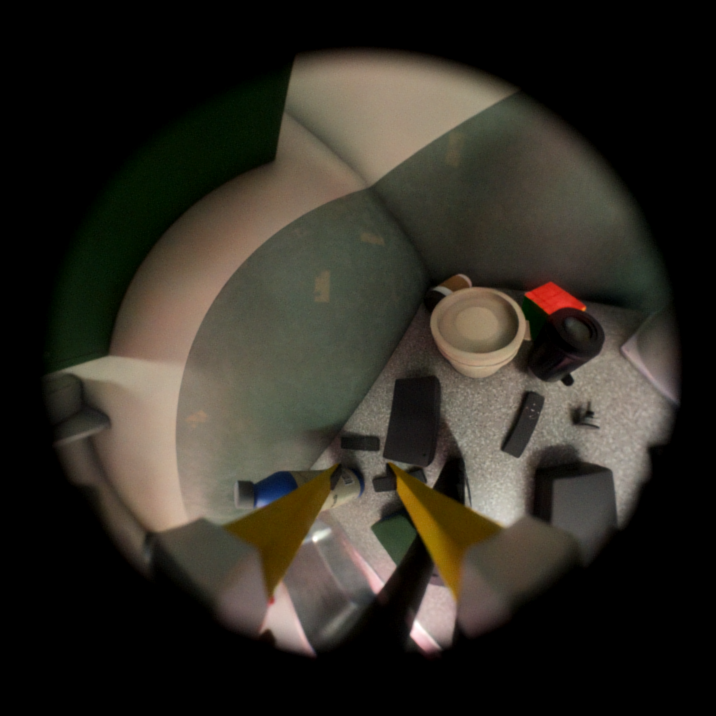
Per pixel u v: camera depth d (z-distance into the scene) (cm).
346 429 24.5
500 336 9.4
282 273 12.6
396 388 18.8
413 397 16.4
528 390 8.4
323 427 22.7
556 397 5.0
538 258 6.6
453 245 17.4
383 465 16.1
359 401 26.1
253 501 5.3
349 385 23.4
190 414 8.3
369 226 16.3
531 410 6.8
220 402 11.3
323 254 14.5
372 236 17.3
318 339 18.0
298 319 15.6
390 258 20.7
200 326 8.4
